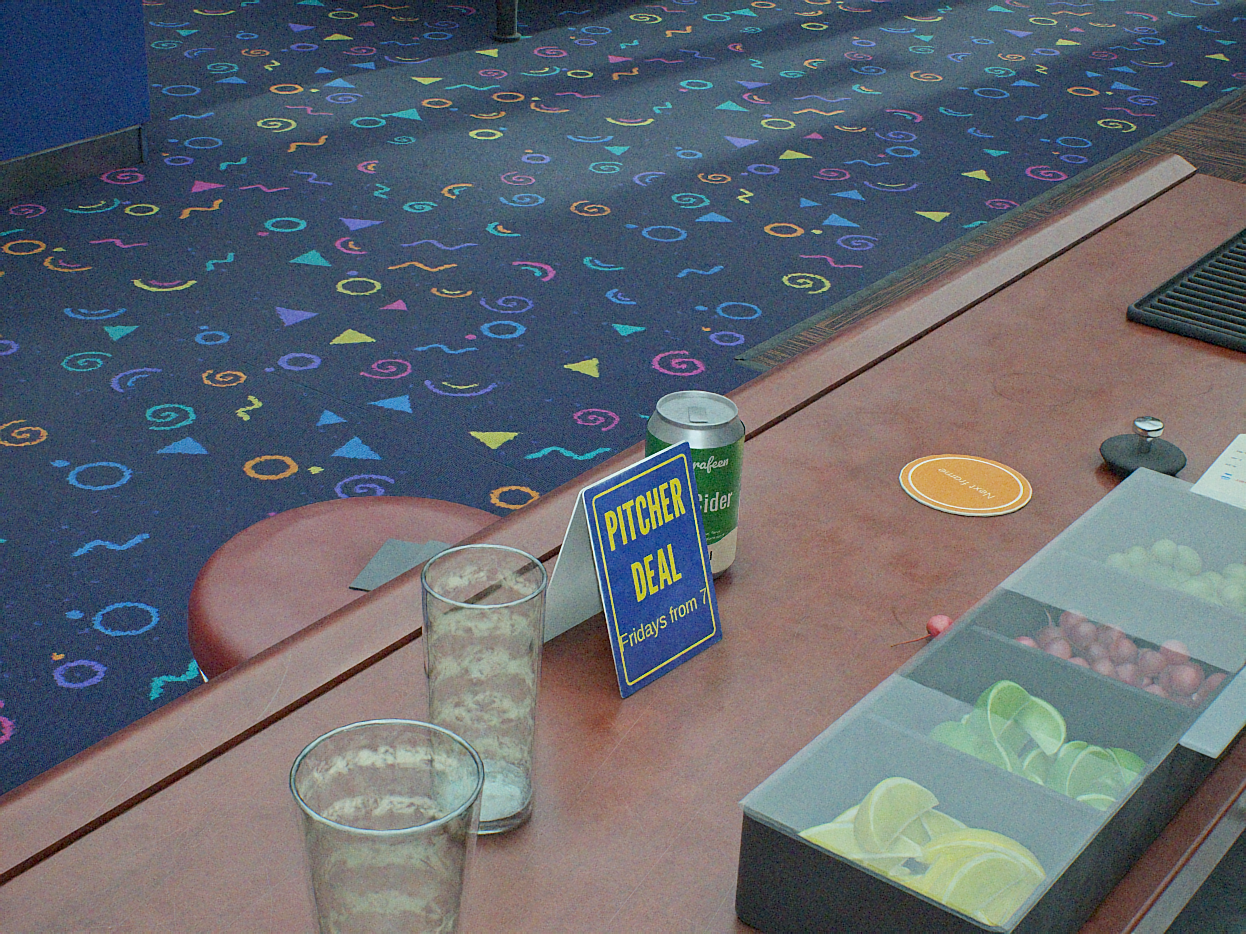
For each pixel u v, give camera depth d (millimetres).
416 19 6860
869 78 6428
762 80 6348
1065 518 1433
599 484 1167
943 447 1532
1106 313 1802
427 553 1860
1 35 4802
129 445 3790
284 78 6122
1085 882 994
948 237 5071
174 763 1104
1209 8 7561
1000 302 1815
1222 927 1370
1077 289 1855
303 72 6192
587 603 1261
